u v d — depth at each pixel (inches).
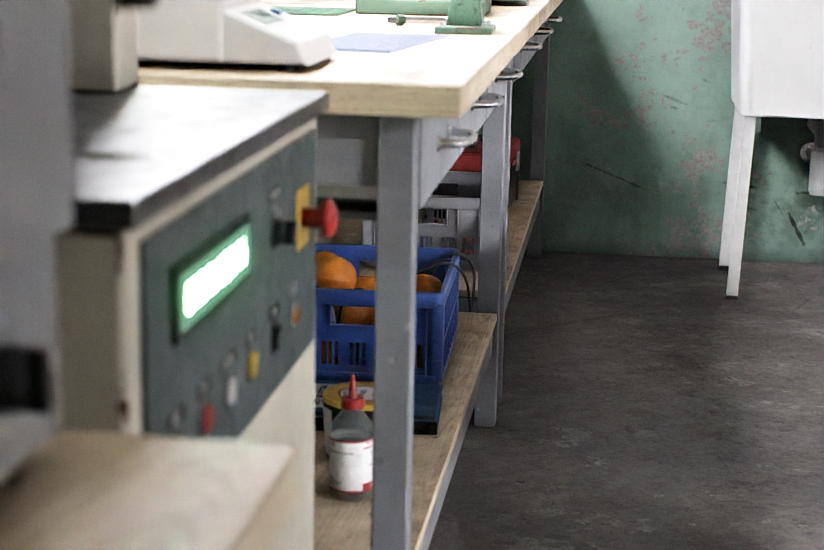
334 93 72.91
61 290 43.01
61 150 34.40
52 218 34.05
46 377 32.35
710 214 204.06
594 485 122.26
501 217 132.15
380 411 77.72
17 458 33.80
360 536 85.08
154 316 44.92
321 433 101.79
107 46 65.33
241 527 32.79
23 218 32.40
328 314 111.22
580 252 207.21
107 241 42.56
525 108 204.32
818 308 179.86
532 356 157.83
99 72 65.59
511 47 101.59
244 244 54.39
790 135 200.77
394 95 72.58
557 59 202.54
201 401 50.53
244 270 54.57
